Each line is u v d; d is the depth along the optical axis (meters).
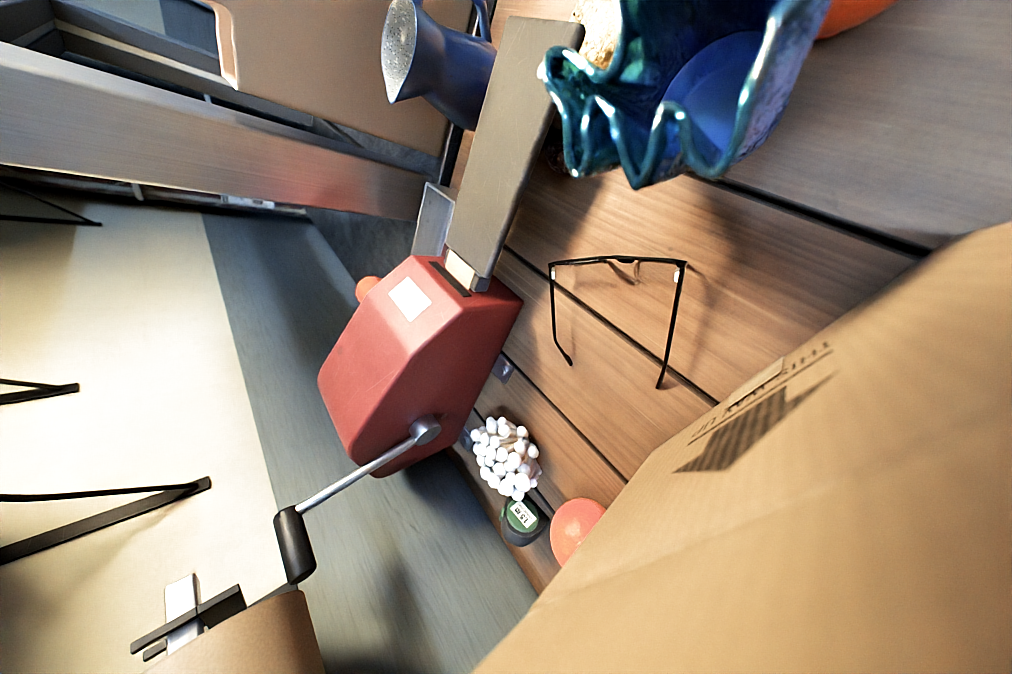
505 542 0.544
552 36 0.253
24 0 0.460
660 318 0.299
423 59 0.292
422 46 0.284
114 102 0.285
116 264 0.735
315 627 0.386
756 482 0.102
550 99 0.264
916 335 0.106
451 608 0.451
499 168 0.318
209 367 0.613
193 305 0.722
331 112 0.381
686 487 0.147
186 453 0.483
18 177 0.767
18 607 0.321
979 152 0.167
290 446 0.549
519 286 0.426
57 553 0.358
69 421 0.461
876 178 0.193
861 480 0.067
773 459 0.106
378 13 0.355
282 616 0.268
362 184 0.467
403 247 0.648
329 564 0.440
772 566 0.061
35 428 0.440
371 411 0.360
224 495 0.459
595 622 0.095
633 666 0.063
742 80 0.225
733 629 0.053
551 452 0.431
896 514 0.052
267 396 0.609
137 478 0.438
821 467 0.083
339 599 0.415
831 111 0.202
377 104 0.408
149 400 0.524
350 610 0.410
